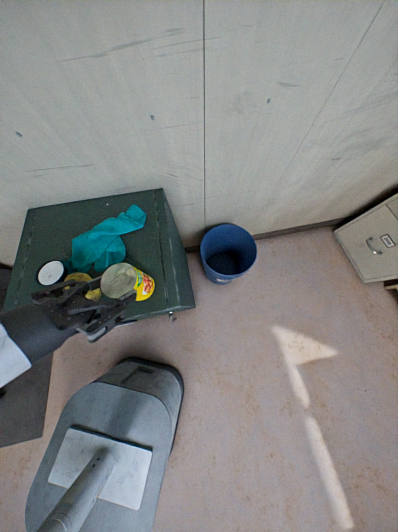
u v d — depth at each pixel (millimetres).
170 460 704
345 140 465
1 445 717
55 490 468
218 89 294
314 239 1115
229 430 741
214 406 773
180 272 492
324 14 238
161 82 270
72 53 224
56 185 409
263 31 241
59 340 172
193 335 889
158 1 200
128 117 306
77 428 516
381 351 861
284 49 263
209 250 936
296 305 950
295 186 625
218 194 574
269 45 256
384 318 923
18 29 199
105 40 219
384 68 317
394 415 761
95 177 411
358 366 835
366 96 361
